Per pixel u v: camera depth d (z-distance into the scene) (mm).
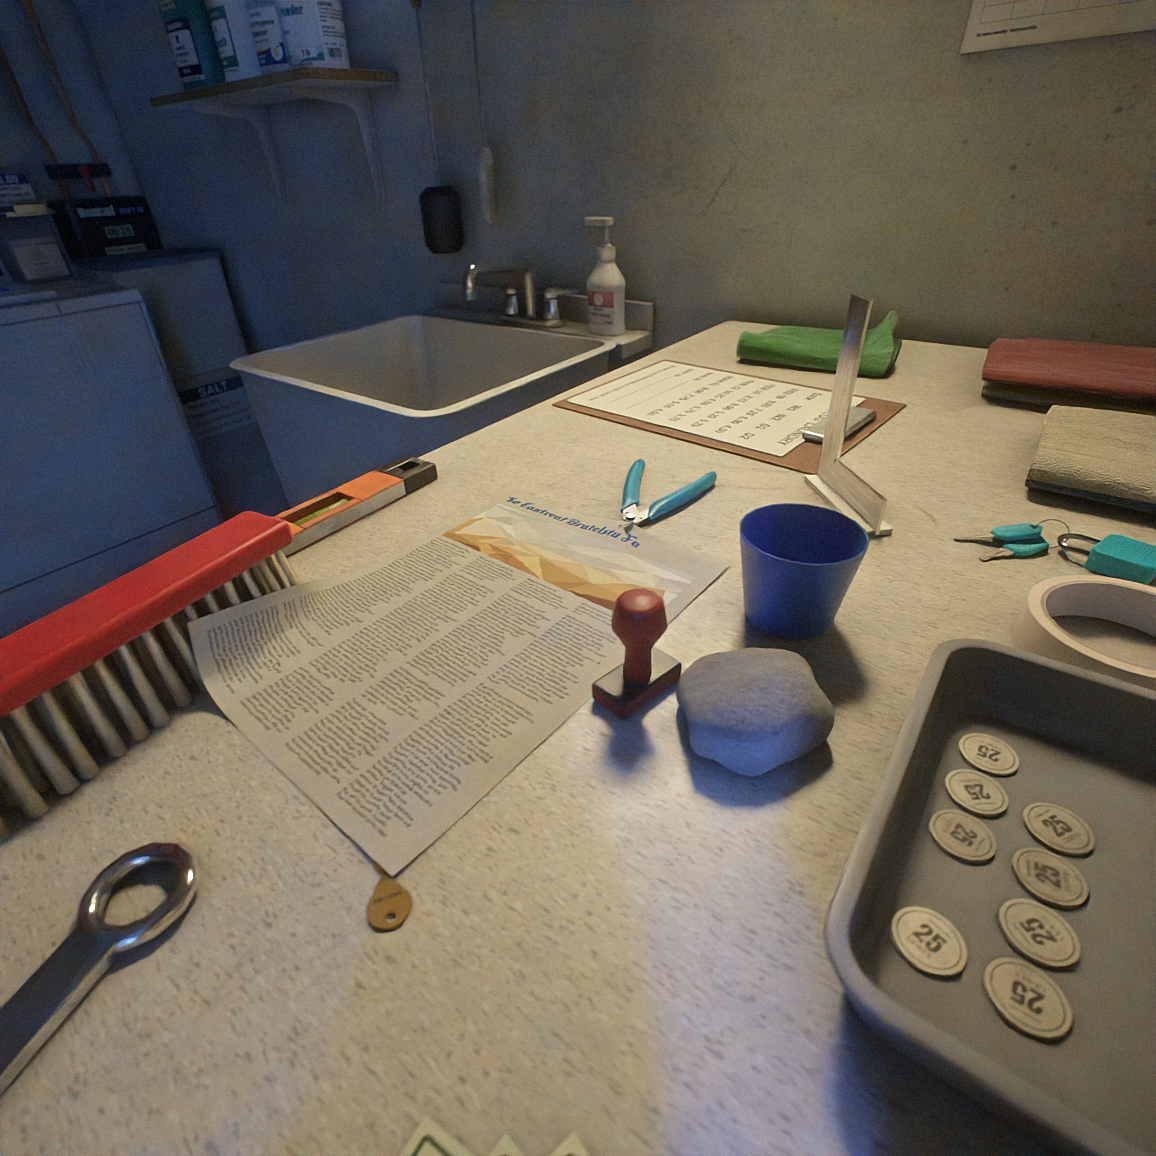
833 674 356
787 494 537
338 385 1337
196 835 288
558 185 1184
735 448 614
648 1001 223
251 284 2008
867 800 287
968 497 518
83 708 311
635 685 339
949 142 815
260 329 2098
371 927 250
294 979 235
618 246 1165
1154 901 241
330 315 1817
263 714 349
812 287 992
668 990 226
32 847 286
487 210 1241
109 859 279
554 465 608
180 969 239
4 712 275
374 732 334
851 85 850
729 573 444
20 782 290
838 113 872
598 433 670
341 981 233
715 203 1025
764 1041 212
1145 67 690
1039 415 657
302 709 351
